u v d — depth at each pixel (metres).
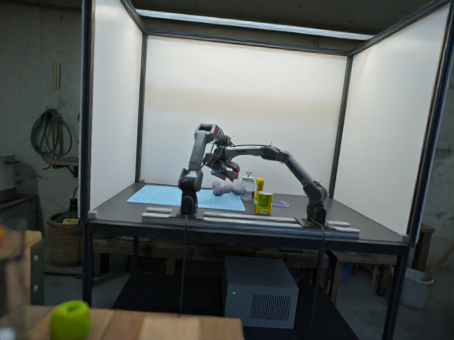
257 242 1.122
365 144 1.631
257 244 1.124
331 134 1.957
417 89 1.244
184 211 1.140
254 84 1.892
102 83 1.231
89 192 1.121
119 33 1.385
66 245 2.263
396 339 1.883
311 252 2.205
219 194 1.714
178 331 0.558
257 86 1.894
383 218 1.408
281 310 1.530
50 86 2.642
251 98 1.904
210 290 1.862
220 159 1.472
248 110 1.915
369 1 2.092
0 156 2.318
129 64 1.588
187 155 1.944
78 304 0.583
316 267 2.080
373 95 1.588
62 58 2.610
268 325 1.541
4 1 2.462
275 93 1.905
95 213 1.119
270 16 2.508
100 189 1.314
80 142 1.073
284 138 1.950
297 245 1.130
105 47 1.229
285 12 2.401
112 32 1.294
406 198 1.256
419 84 1.234
